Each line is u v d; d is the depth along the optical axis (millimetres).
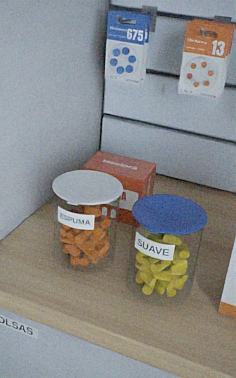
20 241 734
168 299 643
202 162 917
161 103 902
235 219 840
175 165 942
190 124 896
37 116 746
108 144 983
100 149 1037
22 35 654
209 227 811
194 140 906
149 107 915
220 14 798
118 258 715
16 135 704
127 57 776
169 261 613
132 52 775
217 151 897
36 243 732
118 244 747
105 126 968
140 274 645
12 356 698
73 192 643
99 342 597
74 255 679
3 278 655
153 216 604
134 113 932
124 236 767
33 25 673
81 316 603
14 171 724
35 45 691
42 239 743
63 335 636
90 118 936
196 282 679
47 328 643
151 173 793
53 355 660
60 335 638
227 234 796
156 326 597
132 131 949
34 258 699
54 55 748
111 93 934
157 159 952
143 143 950
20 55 662
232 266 591
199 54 734
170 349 566
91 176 688
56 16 724
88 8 814
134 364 605
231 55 817
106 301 630
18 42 650
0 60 623
